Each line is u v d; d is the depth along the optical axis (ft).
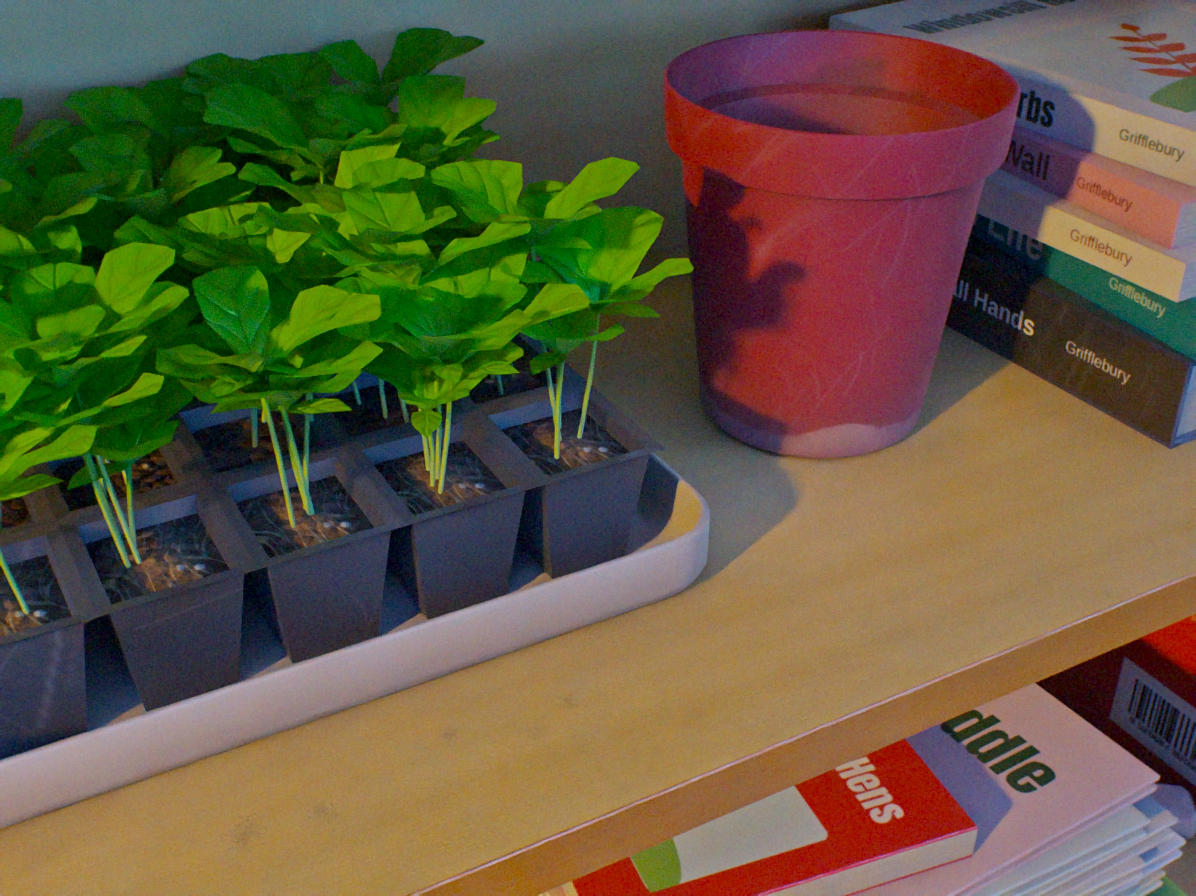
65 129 1.519
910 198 1.418
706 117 1.422
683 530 1.458
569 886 1.706
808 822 1.769
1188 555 1.460
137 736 1.152
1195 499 1.547
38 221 1.368
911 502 1.542
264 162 1.547
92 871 1.107
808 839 1.745
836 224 1.427
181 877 1.101
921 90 1.652
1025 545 1.475
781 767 1.240
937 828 1.760
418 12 1.760
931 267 1.490
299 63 1.684
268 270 1.241
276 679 1.195
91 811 1.160
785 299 1.493
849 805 1.793
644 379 1.775
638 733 1.237
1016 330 1.791
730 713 1.259
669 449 1.635
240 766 1.203
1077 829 1.855
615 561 1.328
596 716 1.256
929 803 1.796
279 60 1.689
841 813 1.781
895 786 1.821
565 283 1.356
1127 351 1.649
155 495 1.291
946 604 1.391
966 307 1.857
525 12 1.830
